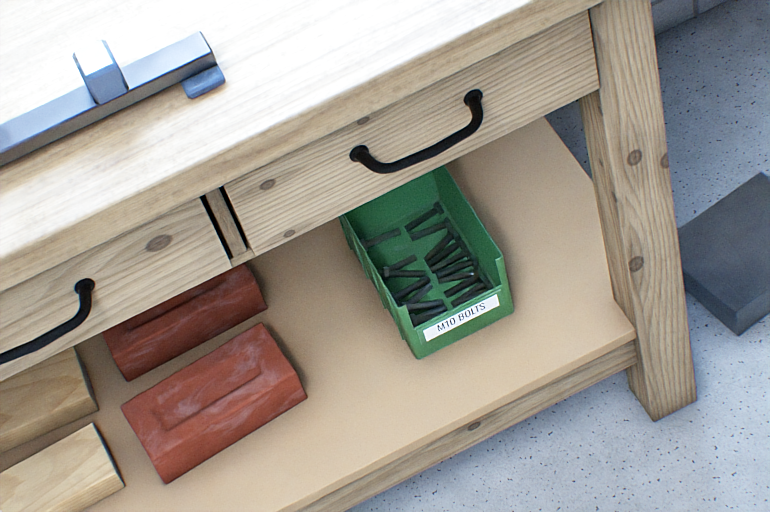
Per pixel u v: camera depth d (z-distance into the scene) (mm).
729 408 2322
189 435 2139
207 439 2161
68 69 1673
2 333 1665
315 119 1587
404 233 2337
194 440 2147
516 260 2274
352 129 1668
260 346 2198
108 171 1580
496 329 2214
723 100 2647
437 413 2156
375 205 2316
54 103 1605
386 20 1622
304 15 1649
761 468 2259
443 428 2147
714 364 2368
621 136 1871
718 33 2732
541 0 1600
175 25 1679
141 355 2262
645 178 1942
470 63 1620
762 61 2678
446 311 2243
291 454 2166
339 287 2310
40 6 1738
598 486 2293
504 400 2160
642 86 1827
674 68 2708
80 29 1705
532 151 2382
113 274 1671
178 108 1610
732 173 2559
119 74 1571
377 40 1608
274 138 1582
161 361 2288
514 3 1599
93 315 1701
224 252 1715
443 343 2205
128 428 2244
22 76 1681
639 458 2305
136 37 1681
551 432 2358
